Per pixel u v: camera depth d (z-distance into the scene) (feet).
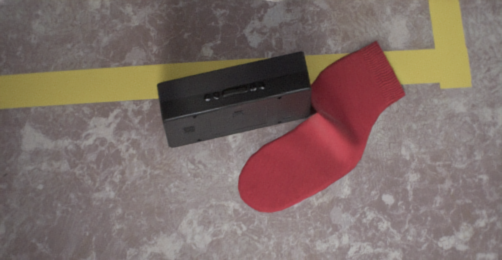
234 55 2.998
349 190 2.812
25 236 2.793
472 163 2.829
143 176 2.853
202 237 2.774
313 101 2.889
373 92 2.922
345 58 2.971
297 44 3.004
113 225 2.798
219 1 3.075
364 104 2.908
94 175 2.860
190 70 2.983
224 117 2.765
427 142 2.861
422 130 2.877
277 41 3.011
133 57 3.009
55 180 2.859
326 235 2.762
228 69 2.754
